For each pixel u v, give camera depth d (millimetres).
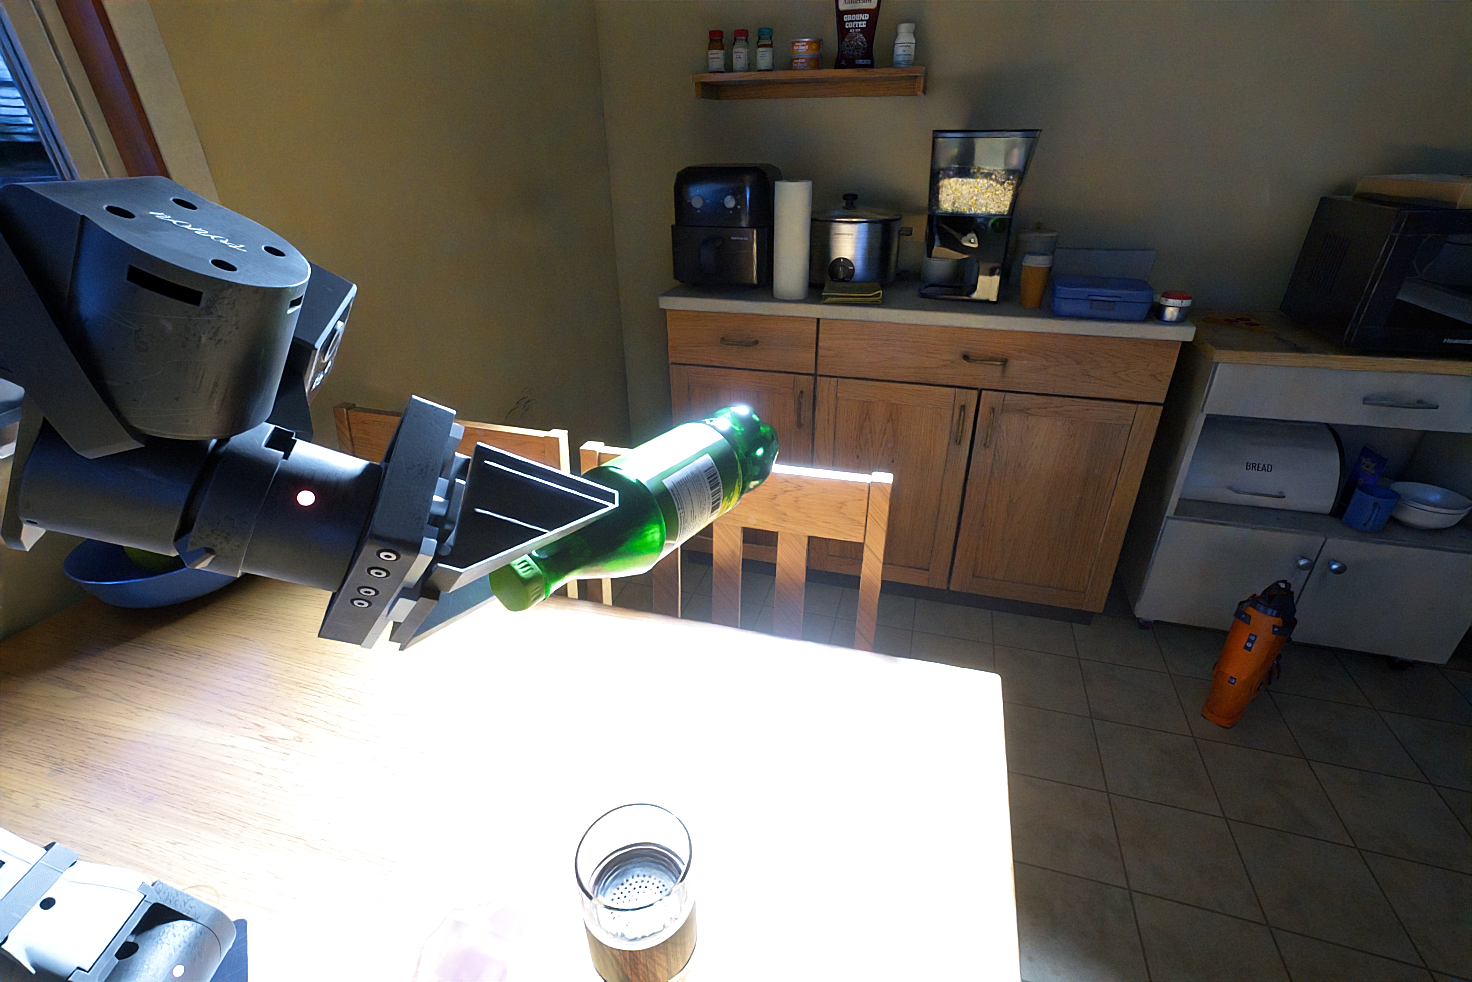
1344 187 1734
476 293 1682
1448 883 1338
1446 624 1712
